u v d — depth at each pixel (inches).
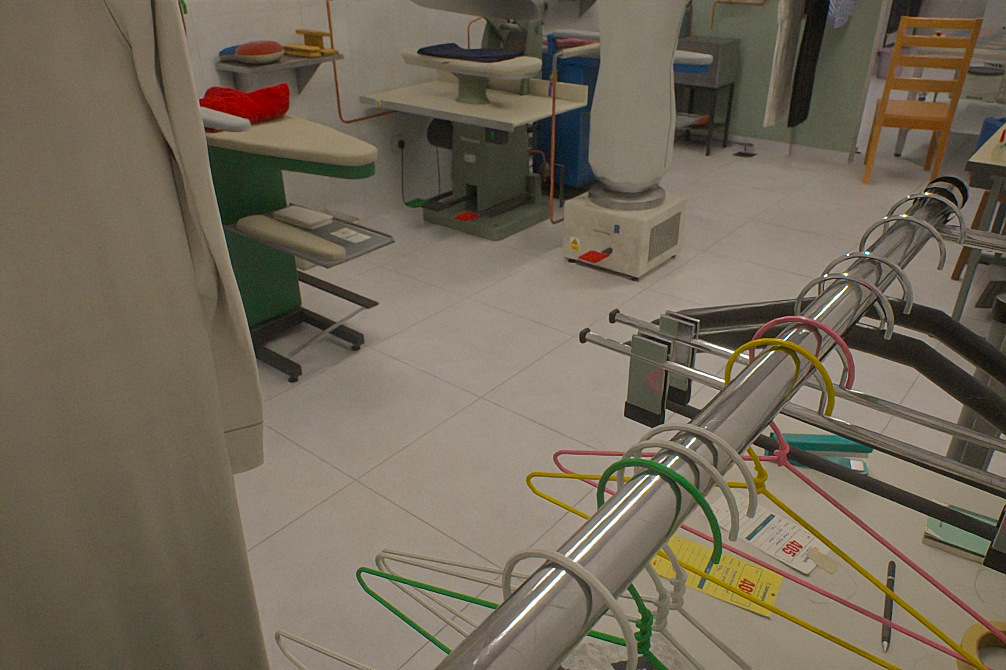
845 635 32.60
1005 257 154.96
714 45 210.96
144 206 28.00
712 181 202.67
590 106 179.53
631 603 34.26
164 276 29.35
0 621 28.64
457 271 151.56
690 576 35.60
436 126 176.27
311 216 113.93
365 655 71.84
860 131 249.30
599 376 115.77
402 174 182.06
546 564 9.47
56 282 26.88
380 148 176.65
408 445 100.86
